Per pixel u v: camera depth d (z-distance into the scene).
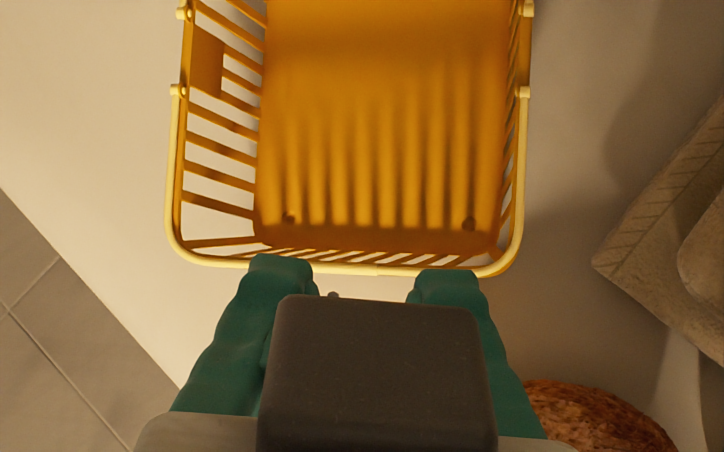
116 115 0.503
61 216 0.508
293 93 0.481
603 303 0.445
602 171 0.450
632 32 0.454
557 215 0.453
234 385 0.204
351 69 0.476
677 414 0.434
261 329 0.223
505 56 0.455
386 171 0.468
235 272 0.482
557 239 0.452
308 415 0.132
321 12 0.482
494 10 0.464
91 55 0.510
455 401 0.138
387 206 0.466
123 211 0.496
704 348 0.396
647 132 0.448
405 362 0.145
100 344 1.243
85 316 1.251
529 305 0.452
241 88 0.491
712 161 0.398
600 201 0.449
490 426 0.134
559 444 0.167
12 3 0.522
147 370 1.227
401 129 0.469
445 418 0.134
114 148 0.501
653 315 0.440
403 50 0.472
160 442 0.158
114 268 0.498
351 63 0.477
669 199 0.401
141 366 1.229
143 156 0.497
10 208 1.288
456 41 0.467
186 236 0.488
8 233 1.285
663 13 0.452
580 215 0.451
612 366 0.442
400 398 0.137
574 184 0.453
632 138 0.449
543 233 0.454
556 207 0.453
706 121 0.425
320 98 0.478
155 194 0.493
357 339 0.150
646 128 0.448
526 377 0.449
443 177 0.462
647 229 0.402
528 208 0.456
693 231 0.370
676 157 0.405
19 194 0.520
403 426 0.132
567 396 0.390
